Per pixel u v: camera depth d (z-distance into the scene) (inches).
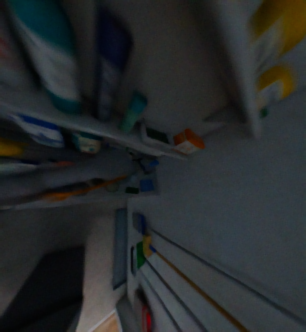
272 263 11.94
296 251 10.74
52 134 15.71
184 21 6.81
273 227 12.26
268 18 4.92
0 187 3.09
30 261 30.38
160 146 17.05
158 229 30.53
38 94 8.71
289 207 11.50
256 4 6.28
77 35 7.24
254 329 12.37
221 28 4.40
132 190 25.59
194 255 18.10
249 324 12.76
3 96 7.20
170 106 13.90
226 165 17.52
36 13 4.17
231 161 16.97
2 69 6.59
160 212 30.89
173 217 26.13
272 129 13.50
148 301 29.68
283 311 9.76
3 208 13.39
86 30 7.03
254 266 13.11
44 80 6.85
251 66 5.42
